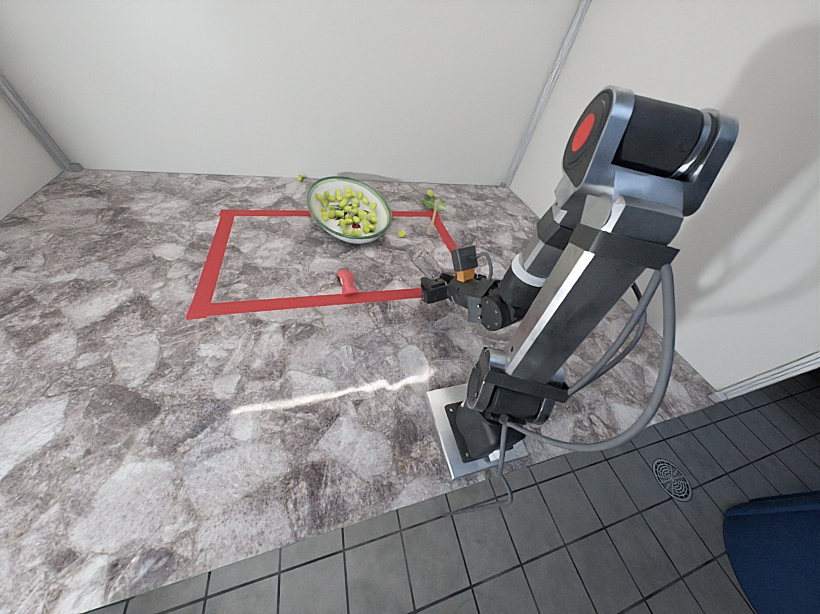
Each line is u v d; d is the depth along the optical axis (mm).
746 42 494
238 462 363
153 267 562
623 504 1134
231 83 703
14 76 604
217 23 621
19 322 442
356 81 766
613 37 706
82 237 587
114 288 514
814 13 425
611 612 907
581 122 219
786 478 1328
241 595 804
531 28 777
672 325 181
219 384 427
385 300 604
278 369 458
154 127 729
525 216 1002
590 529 1056
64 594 269
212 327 491
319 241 708
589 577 959
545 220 297
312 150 871
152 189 744
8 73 598
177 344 459
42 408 369
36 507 305
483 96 880
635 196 188
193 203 732
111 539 298
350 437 405
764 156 487
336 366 479
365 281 635
